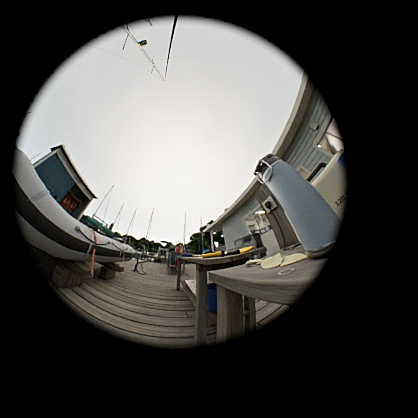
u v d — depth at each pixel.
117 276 0.896
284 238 0.229
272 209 0.354
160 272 2.001
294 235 0.182
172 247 3.818
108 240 0.867
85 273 0.303
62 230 0.276
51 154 0.994
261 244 2.143
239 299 0.089
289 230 0.217
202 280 0.342
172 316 0.274
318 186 0.067
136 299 0.447
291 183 0.091
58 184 1.354
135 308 0.297
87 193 2.668
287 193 0.096
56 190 1.283
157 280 1.245
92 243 0.535
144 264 2.899
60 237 0.243
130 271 1.433
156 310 0.334
